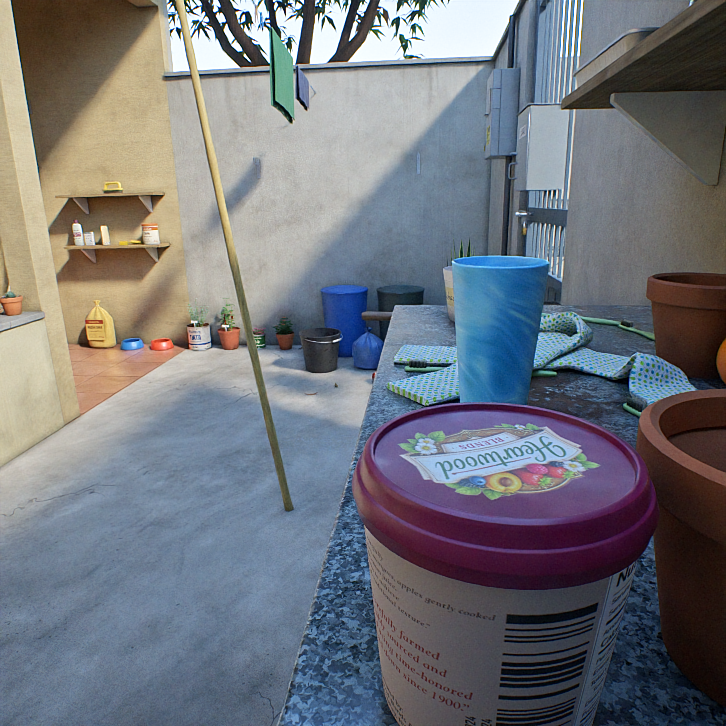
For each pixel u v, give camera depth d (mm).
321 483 2171
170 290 4271
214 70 3755
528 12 2417
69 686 1258
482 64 3590
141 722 1168
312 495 2083
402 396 605
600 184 1422
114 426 2775
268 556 1726
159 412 2952
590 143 1509
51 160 4073
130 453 2467
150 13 3708
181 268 4211
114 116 3933
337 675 248
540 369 679
